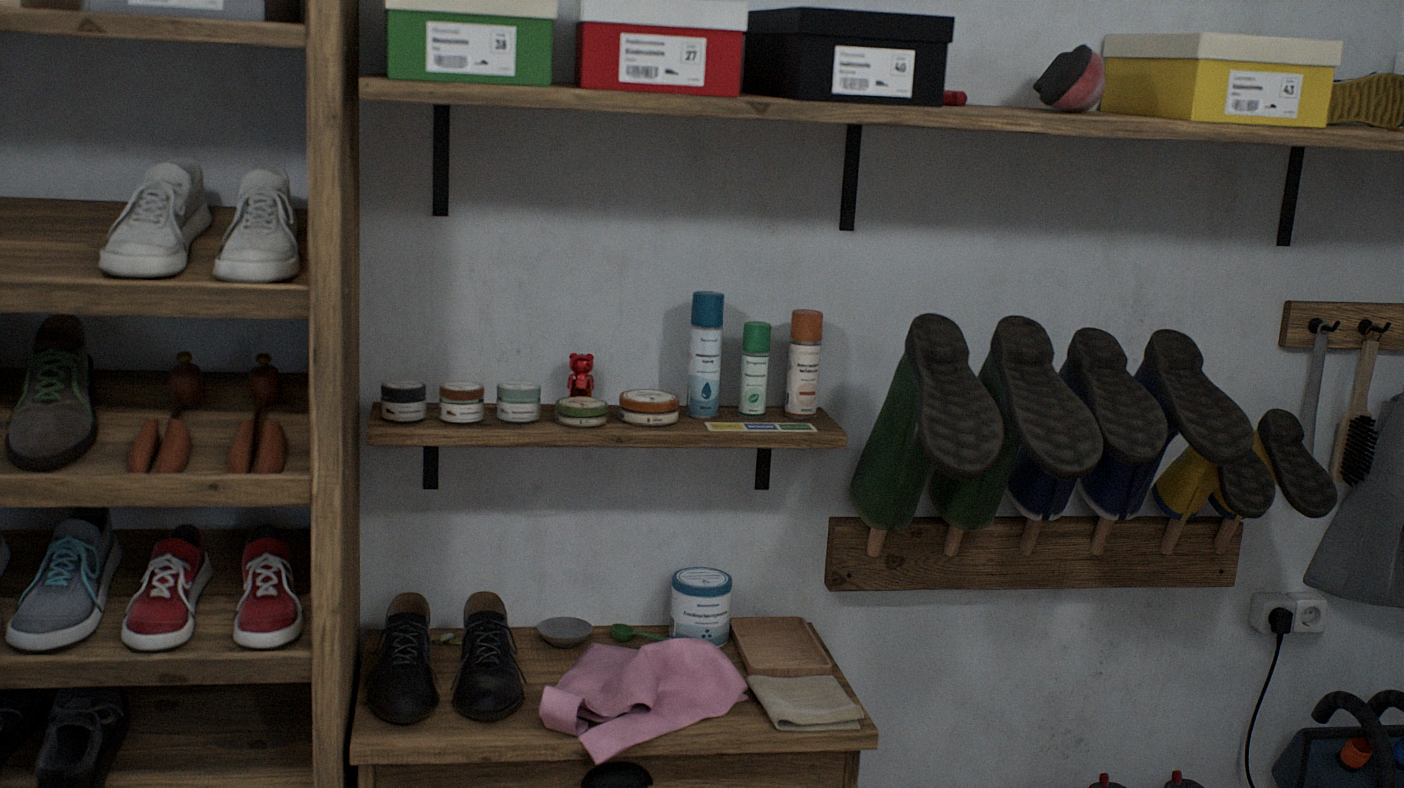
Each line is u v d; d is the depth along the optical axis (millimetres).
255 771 2042
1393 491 2425
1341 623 2585
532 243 2164
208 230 1954
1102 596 2485
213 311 1758
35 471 1811
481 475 2238
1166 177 2317
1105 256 2332
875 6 2167
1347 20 2306
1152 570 2438
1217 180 2334
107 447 1879
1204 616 2531
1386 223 2406
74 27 1647
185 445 1864
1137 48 2112
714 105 1832
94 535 1966
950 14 2190
